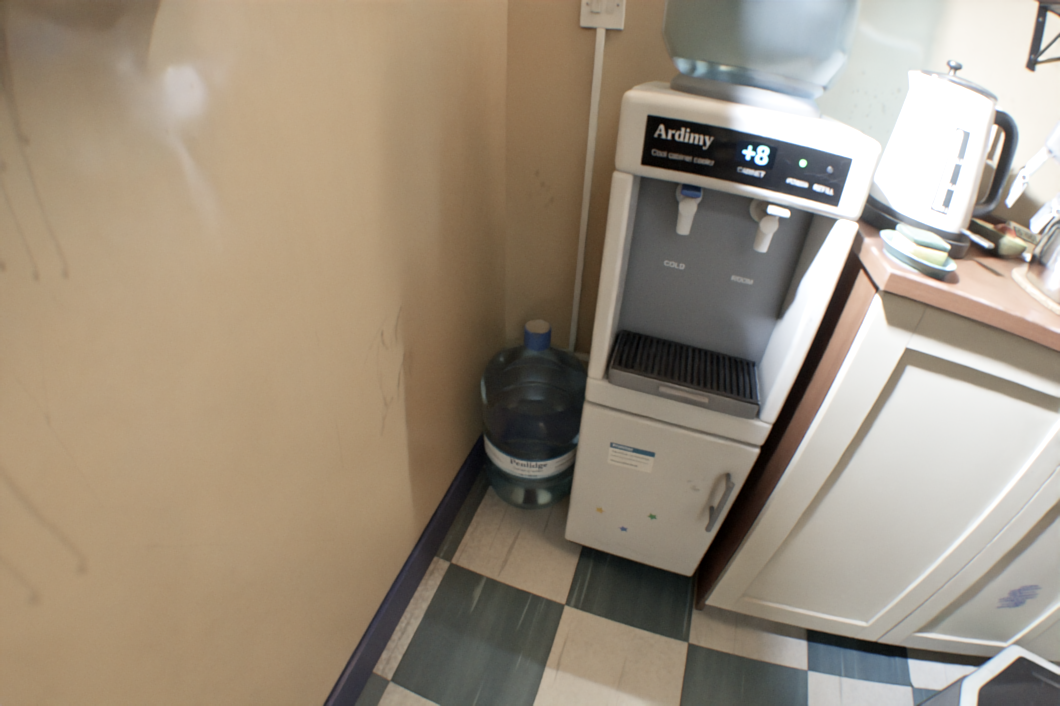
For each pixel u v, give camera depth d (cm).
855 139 41.3
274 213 41.6
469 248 89.4
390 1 47.6
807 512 66.5
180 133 29.1
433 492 99.1
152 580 33.8
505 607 95.8
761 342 70.7
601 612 95.5
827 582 74.5
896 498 58.7
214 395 39.2
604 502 90.0
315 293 50.6
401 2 49.5
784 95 47.1
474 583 99.9
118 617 29.9
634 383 69.6
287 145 40.6
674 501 82.9
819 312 53.5
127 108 24.0
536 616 94.4
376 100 51.5
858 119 67.1
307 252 47.7
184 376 35.4
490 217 95.8
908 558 64.3
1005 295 39.9
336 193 49.7
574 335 115.4
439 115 66.3
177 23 25.1
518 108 88.5
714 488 77.5
